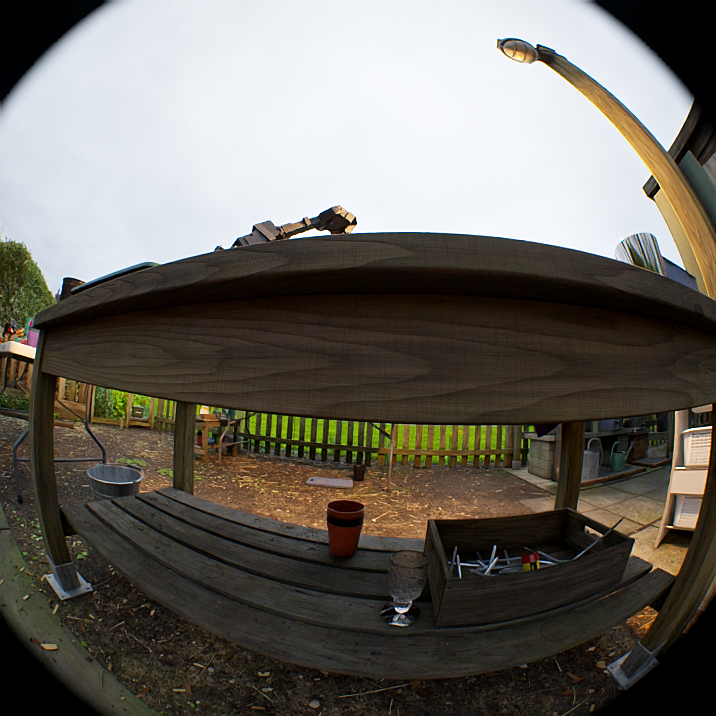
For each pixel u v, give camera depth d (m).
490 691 0.189
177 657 0.247
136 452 2.034
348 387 0.214
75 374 0.299
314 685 0.275
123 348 0.276
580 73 0.266
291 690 0.249
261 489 1.804
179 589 0.316
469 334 0.205
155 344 0.263
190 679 0.193
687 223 0.186
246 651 0.354
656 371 0.156
